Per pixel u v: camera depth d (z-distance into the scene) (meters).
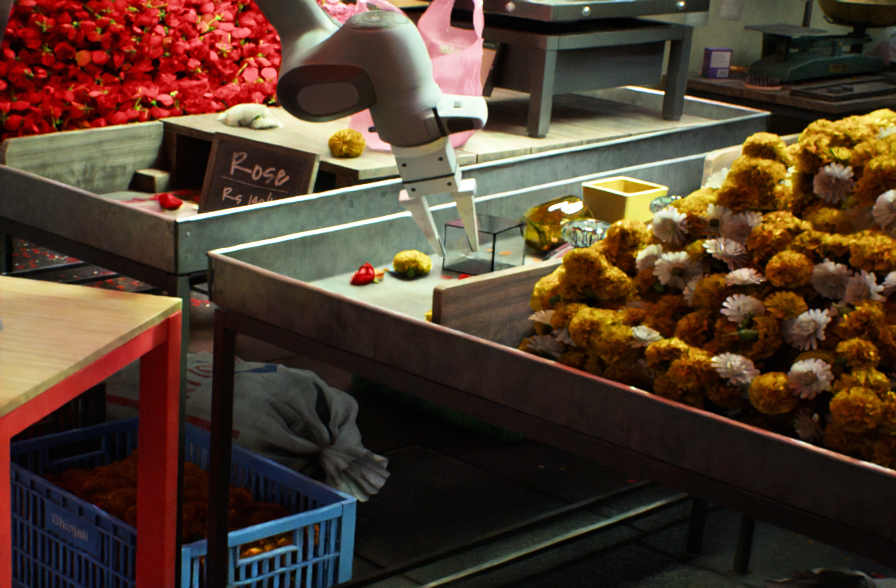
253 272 2.158
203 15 2.958
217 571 2.360
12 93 2.738
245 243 2.348
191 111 2.821
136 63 2.853
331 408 3.623
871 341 1.724
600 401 1.815
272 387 3.591
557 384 1.851
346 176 2.481
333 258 2.351
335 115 2.089
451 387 1.973
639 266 1.920
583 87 2.833
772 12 4.974
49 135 2.585
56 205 2.436
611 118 2.974
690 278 1.874
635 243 2.011
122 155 2.687
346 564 2.944
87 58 2.823
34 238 2.499
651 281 1.898
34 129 2.712
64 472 3.148
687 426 1.744
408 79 2.076
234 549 2.767
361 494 3.578
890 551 1.619
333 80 2.059
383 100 2.095
